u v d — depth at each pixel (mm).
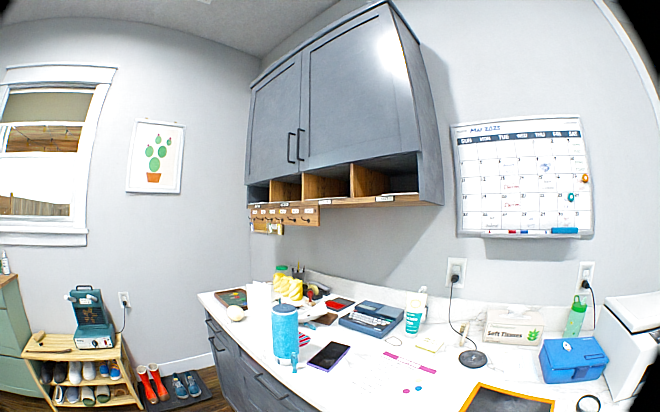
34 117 465
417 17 739
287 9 1198
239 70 1695
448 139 737
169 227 1345
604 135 213
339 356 549
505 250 576
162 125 1258
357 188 733
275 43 1628
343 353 564
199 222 1516
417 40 733
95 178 930
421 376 416
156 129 1228
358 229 1060
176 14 997
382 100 612
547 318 394
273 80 1072
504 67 504
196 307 1454
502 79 525
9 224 384
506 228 569
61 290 682
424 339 589
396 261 909
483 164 630
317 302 1017
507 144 552
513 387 247
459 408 265
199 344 1427
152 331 1166
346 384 429
